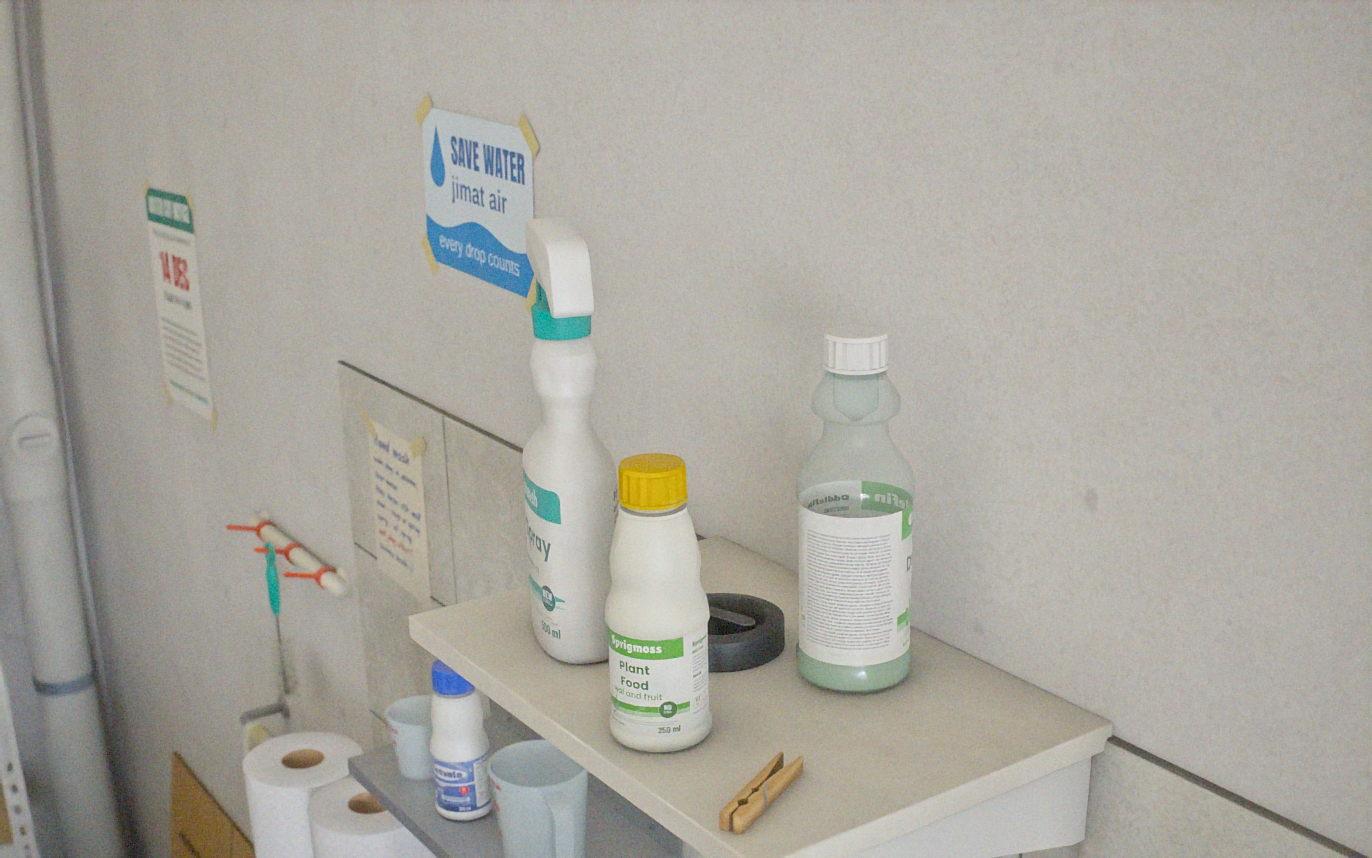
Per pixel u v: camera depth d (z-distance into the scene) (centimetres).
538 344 100.2
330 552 192.5
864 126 101.3
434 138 149.8
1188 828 88.4
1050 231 90.1
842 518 94.4
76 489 301.5
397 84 154.5
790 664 101.9
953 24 93.0
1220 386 82.3
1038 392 93.4
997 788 88.6
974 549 100.4
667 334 124.2
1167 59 80.9
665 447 127.4
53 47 261.4
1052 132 88.5
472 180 145.1
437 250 153.5
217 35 193.6
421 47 149.0
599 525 100.1
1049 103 88.2
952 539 101.9
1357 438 75.8
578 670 102.1
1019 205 91.7
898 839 86.5
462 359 153.6
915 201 98.8
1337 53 72.4
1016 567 97.6
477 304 149.0
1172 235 83.0
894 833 85.0
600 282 130.7
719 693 98.5
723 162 114.1
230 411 214.0
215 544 231.1
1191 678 87.5
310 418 189.6
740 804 84.7
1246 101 77.3
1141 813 91.2
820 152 105.3
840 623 96.3
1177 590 87.3
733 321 116.8
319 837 160.2
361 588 184.1
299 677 211.2
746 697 97.9
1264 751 83.9
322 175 173.6
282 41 176.6
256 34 182.8
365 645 186.6
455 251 150.4
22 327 274.8
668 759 91.0
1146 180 83.7
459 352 153.9
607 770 91.2
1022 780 89.6
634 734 91.5
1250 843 84.7
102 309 261.1
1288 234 76.9
